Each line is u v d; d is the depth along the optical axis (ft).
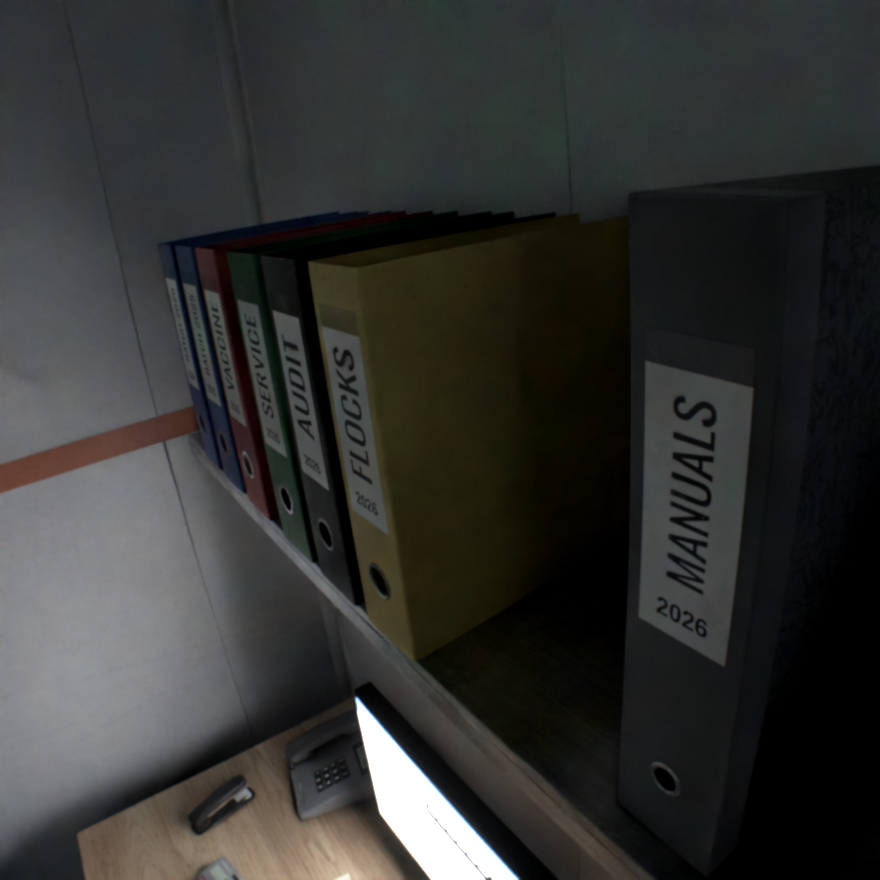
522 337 1.763
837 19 1.329
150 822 4.417
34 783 4.588
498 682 1.713
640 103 1.828
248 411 2.475
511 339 1.740
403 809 3.515
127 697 4.856
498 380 1.747
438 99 2.573
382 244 1.818
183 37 3.902
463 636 1.899
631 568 1.098
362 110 3.055
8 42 3.401
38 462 4.097
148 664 4.891
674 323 0.883
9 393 3.899
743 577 0.904
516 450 1.853
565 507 2.051
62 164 3.731
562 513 2.050
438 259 1.538
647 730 1.180
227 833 4.307
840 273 0.811
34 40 3.466
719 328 0.825
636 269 0.908
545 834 3.710
